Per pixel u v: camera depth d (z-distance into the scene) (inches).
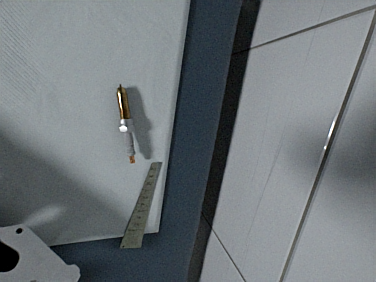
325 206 5.64
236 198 9.94
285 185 7.05
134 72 6.64
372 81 4.78
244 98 9.87
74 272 6.64
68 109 6.24
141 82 6.82
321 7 6.19
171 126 7.72
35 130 6.07
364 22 5.02
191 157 8.66
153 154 7.79
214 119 8.62
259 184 8.38
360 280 4.72
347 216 5.09
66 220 7.27
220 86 8.28
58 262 6.37
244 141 9.63
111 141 7.03
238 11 7.77
